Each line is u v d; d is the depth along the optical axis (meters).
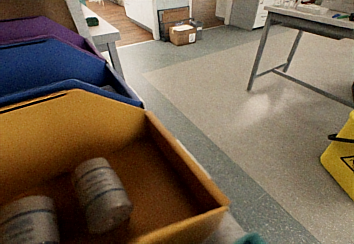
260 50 1.684
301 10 1.309
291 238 0.952
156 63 2.521
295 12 1.305
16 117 0.185
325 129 1.556
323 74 2.283
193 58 2.646
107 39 0.631
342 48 2.927
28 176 0.230
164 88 2.043
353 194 1.084
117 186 0.204
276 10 1.405
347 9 1.251
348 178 1.102
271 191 1.144
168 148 0.247
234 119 1.653
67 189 0.242
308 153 1.366
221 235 0.205
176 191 0.240
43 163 0.231
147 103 1.833
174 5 3.061
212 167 1.275
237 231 0.208
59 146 0.230
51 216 0.189
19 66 0.322
